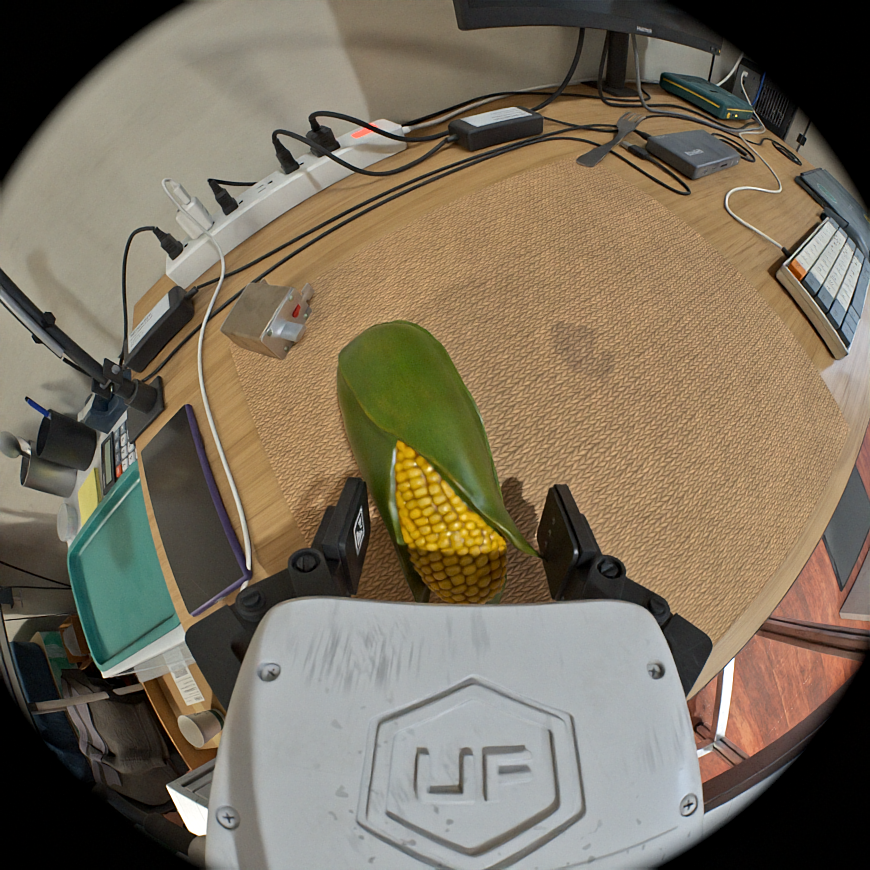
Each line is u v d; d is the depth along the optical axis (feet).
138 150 0.604
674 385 0.562
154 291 1.042
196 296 0.936
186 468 0.692
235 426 0.732
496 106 1.038
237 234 0.932
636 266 0.655
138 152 0.611
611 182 0.757
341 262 0.806
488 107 1.041
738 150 0.773
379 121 0.922
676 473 0.516
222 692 0.197
